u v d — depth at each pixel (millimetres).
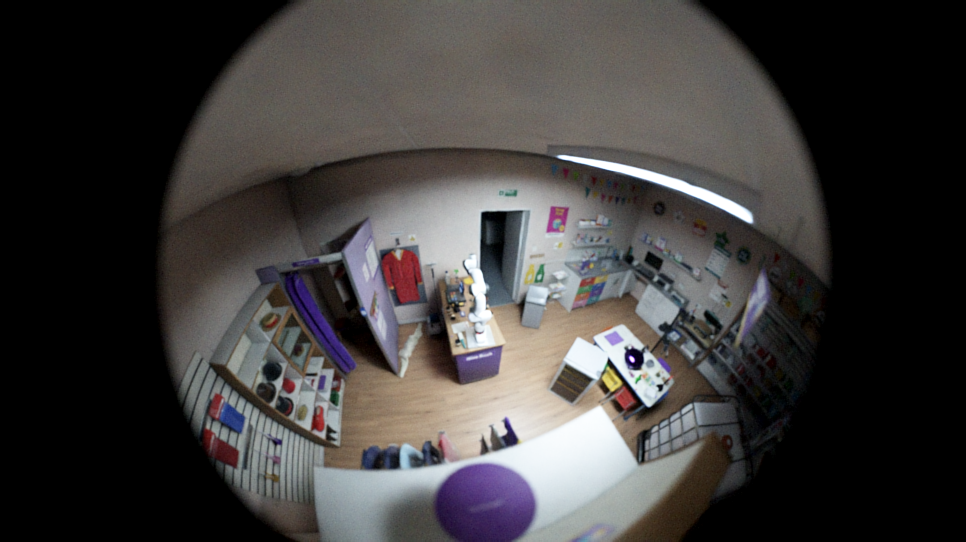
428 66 156
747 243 1628
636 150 561
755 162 106
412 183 2373
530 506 330
